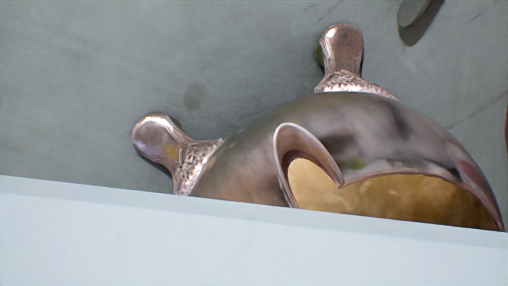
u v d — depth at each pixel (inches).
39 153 15.01
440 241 2.96
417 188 15.65
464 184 13.37
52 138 14.98
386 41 15.79
